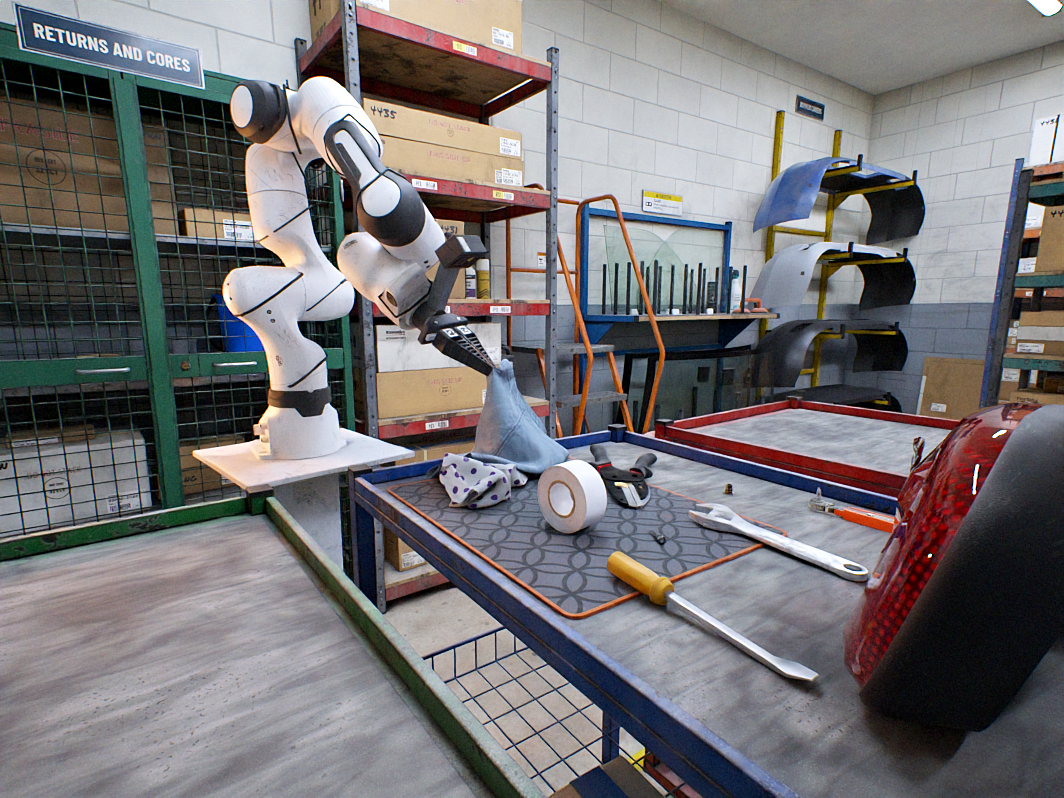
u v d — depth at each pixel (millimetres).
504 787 315
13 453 1596
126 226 1803
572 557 616
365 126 993
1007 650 312
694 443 1152
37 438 1619
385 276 940
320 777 338
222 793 329
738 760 324
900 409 4952
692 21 3678
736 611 517
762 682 421
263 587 561
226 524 722
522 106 3034
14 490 1688
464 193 2250
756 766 320
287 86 1067
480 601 554
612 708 405
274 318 1123
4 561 631
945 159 4724
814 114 4585
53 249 2025
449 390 2374
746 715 388
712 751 334
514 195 2385
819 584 568
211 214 1932
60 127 1684
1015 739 373
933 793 331
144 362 1726
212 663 445
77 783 339
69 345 2083
